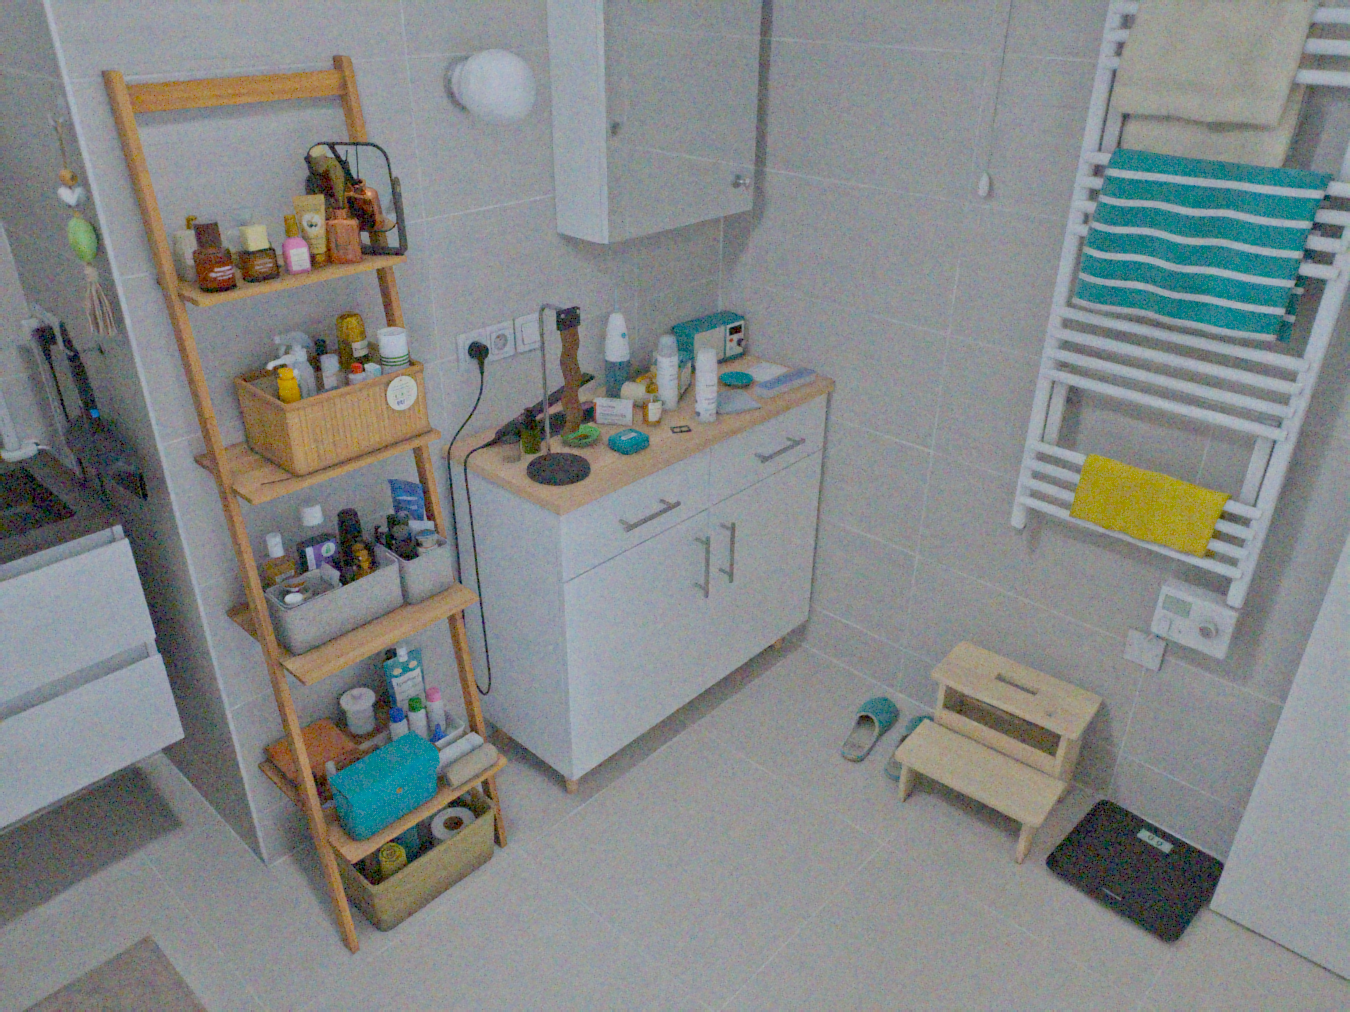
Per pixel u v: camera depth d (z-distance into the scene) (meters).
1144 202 1.875
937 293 2.355
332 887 2.051
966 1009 2.012
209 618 1.993
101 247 1.659
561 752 2.390
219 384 1.851
